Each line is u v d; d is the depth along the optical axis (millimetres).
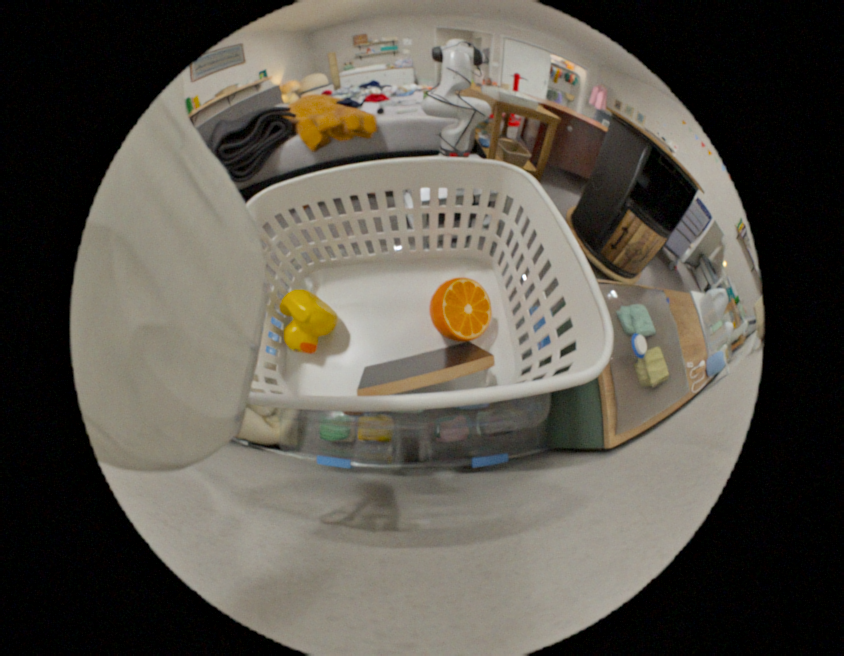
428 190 828
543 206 270
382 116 981
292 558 104
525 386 160
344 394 376
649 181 720
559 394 636
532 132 1370
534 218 298
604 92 1365
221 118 813
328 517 233
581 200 1061
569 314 245
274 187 296
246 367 91
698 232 670
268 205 318
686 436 163
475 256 479
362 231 1313
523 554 118
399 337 415
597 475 266
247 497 216
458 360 313
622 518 97
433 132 1033
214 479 224
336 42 1418
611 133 540
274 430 722
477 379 381
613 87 1119
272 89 1243
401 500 352
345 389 379
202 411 58
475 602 62
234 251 79
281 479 382
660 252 1327
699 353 395
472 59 417
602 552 64
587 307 212
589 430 453
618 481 194
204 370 61
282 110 736
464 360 307
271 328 368
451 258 484
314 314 347
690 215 645
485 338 410
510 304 405
